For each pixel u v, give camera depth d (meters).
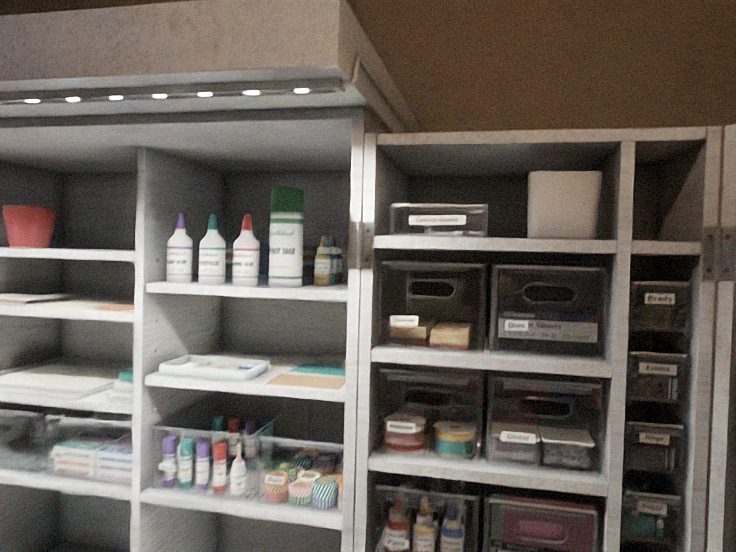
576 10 1.332
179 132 1.007
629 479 0.951
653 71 1.298
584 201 0.826
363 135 0.867
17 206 1.275
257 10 0.699
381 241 0.866
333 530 1.460
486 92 1.380
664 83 1.294
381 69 0.923
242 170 1.470
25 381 1.329
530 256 1.157
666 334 0.913
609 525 0.802
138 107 0.909
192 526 1.395
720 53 1.268
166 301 1.254
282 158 1.261
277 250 1.137
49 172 1.568
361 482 0.878
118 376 1.406
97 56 0.749
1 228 1.422
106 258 1.195
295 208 1.139
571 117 1.339
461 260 1.188
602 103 1.323
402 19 1.422
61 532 1.640
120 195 1.577
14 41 0.777
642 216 0.991
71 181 1.610
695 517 0.775
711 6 1.270
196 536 1.415
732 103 1.264
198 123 0.930
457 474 0.847
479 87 1.384
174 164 1.267
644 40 1.301
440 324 0.975
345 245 1.438
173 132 1.008
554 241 0.811
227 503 1.142
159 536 1.256
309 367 1.309
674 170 0.899
